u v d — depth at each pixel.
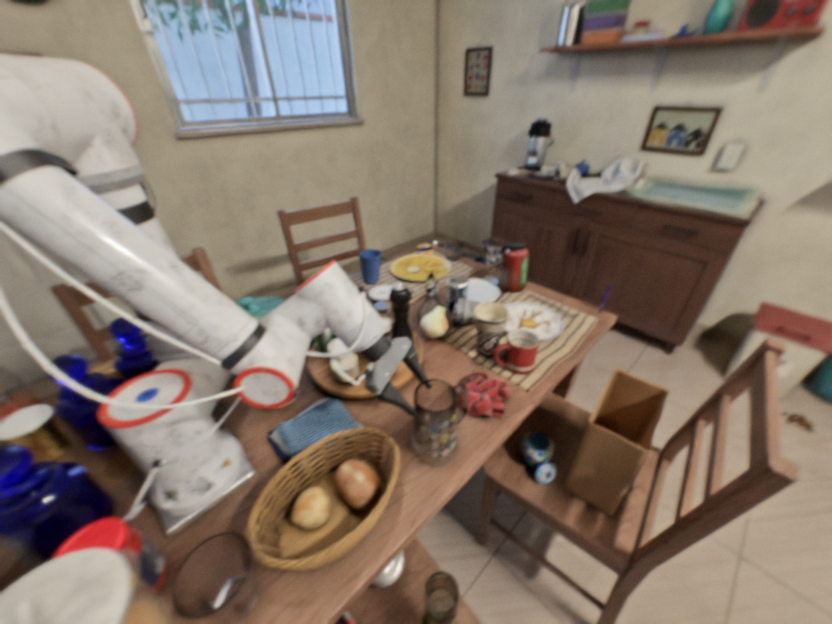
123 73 1.620
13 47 1.382
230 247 2.261
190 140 1.894
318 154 2.429
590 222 2.022
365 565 0.525
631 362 1.997
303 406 0.787
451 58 2.711
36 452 0.650
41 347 1.859
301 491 0.611
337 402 0.784
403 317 0.852
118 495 0.618
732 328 2.090
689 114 1.839
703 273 1.723
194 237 2.092
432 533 1.243
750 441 0.603
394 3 2.386
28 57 0.382
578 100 2.196
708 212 1.604
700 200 1.728
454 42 2.640
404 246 3.389
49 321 1.843
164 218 1.950
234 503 0.604
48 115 0.360
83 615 0.304
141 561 0.457
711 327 2.168
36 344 1.840
